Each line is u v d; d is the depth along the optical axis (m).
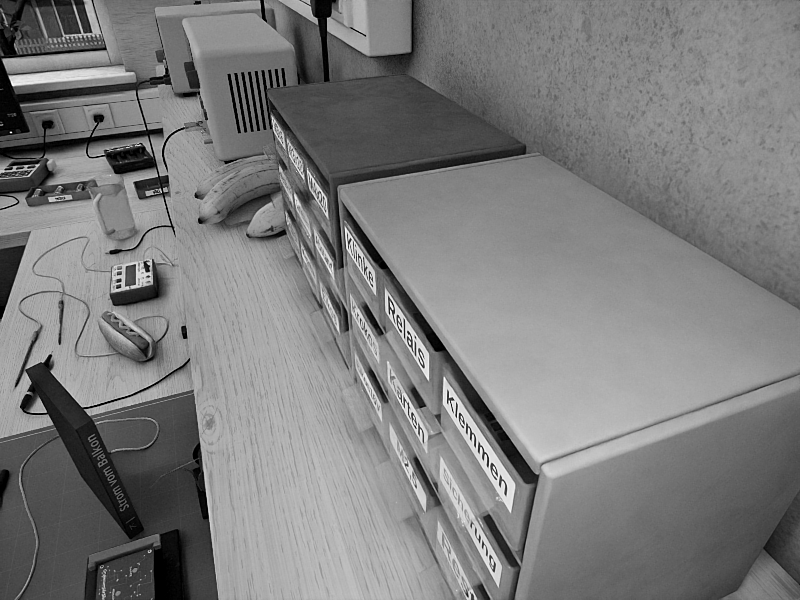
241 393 0.438
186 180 0.785
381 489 0.364
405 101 0.498
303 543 0.334
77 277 1.278
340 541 0.334
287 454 0.388
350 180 0.369
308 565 0.323
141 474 0.825
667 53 0.316
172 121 1.006
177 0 1.907
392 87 0.537
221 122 0.777
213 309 0.531
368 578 0.316
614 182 0.379
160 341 1.083
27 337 1.100
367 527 0.342
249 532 0.340
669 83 0.319
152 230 1.460
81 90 1.946
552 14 0.402
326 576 0.317
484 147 0.401
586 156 0.401
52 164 1.769
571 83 0.399
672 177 0.332
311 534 0.338
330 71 1.007
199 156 0.861
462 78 0.549
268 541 0.335
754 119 0.276
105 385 0.985
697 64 0.300
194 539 0.738
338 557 0.326
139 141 2.026
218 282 0.569
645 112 0.341
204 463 0.384
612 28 0.351
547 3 0.404
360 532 0.339
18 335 1.106
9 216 1.542
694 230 0.325
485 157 0.396
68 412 0.641
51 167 1.763
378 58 0.759
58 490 0.805
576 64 0.390
